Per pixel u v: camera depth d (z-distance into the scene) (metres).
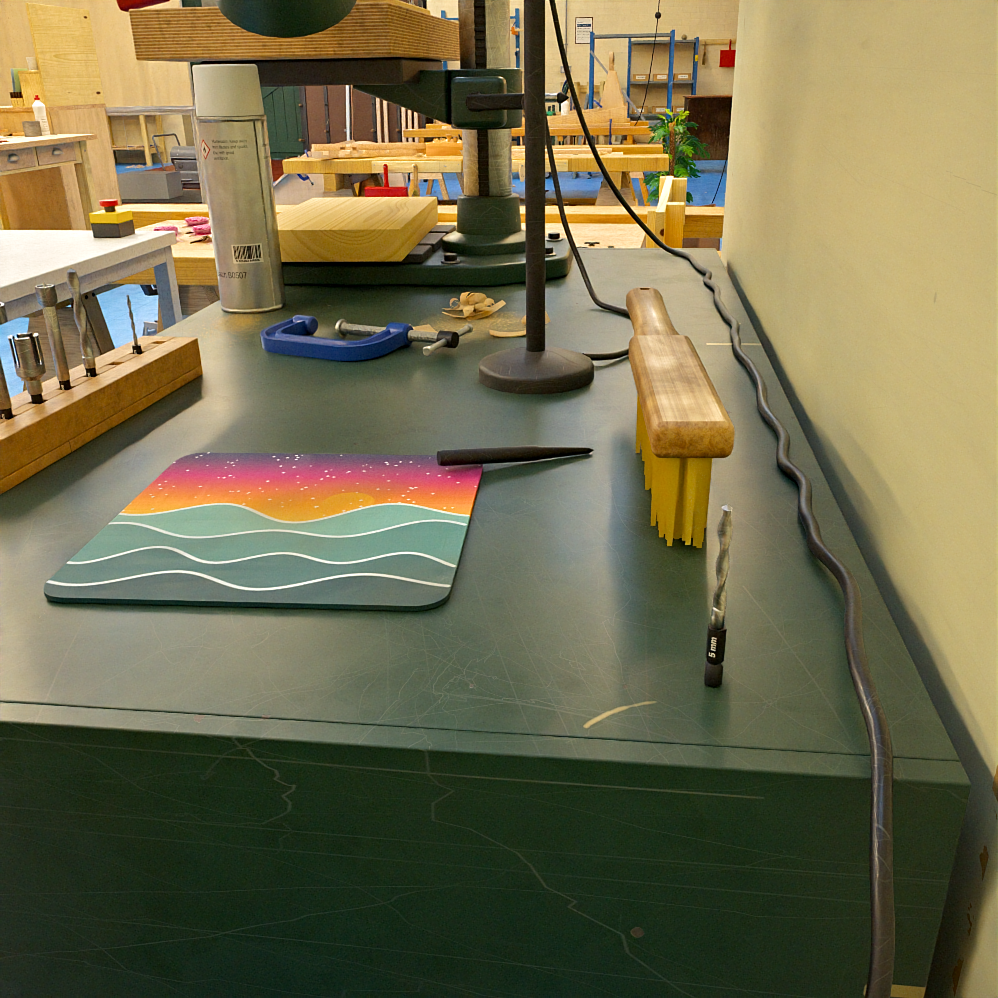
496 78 1.036
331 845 0.360
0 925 0.401
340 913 0.374
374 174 6.243
